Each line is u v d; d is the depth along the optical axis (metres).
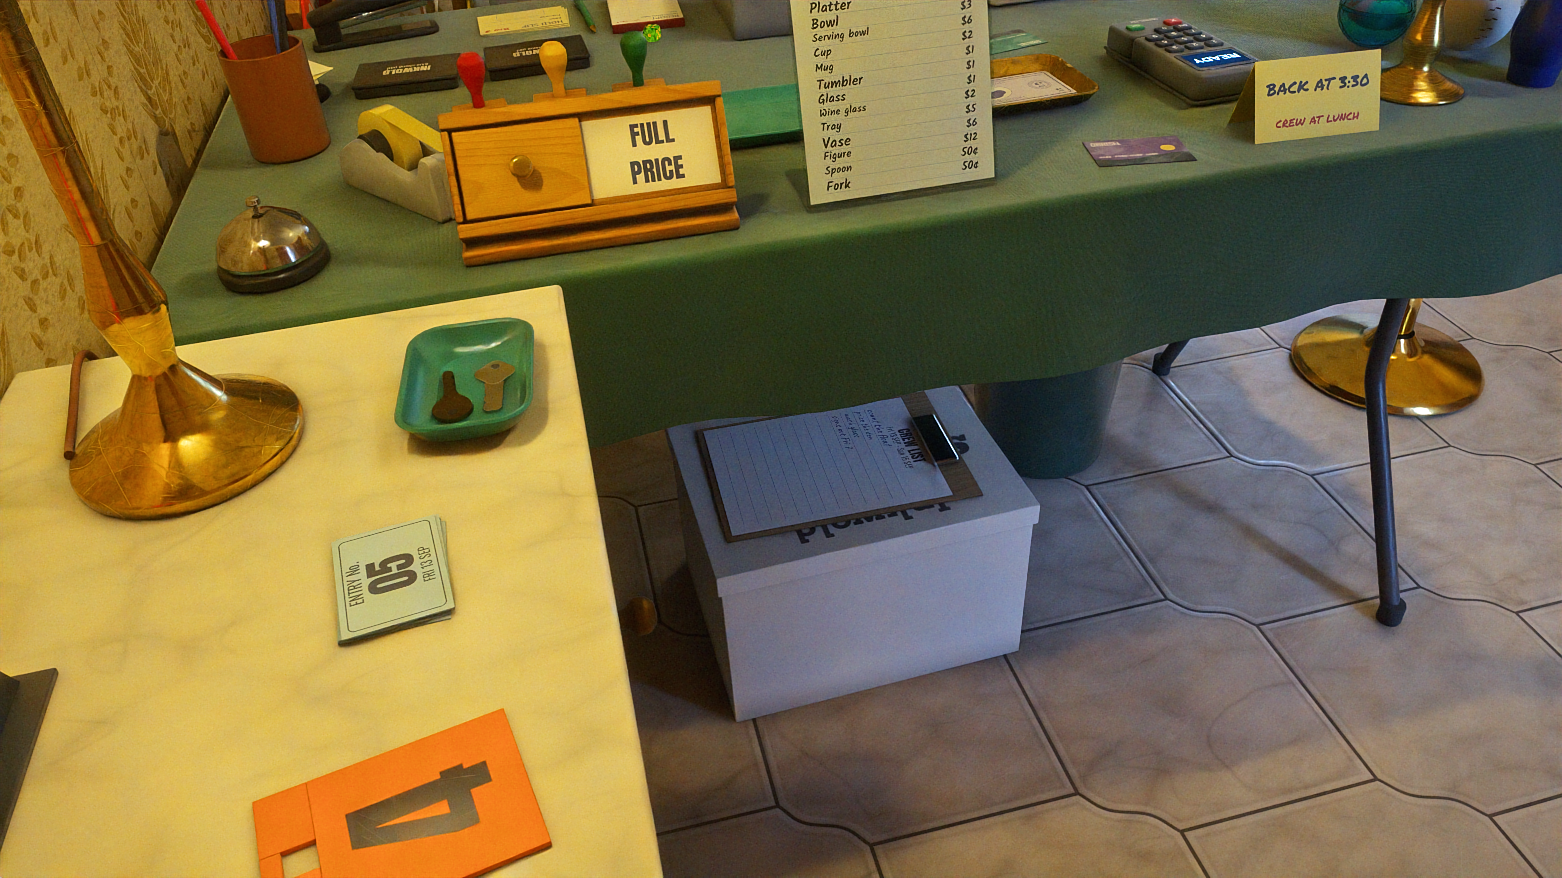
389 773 0.442
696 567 1.542
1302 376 1.983
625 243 0.901
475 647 0.497
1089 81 1.098
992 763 1.373
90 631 0.516
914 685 1.476
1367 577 1.588
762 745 1.412
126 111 0.994
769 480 1.410
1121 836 1.285
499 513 0.569
